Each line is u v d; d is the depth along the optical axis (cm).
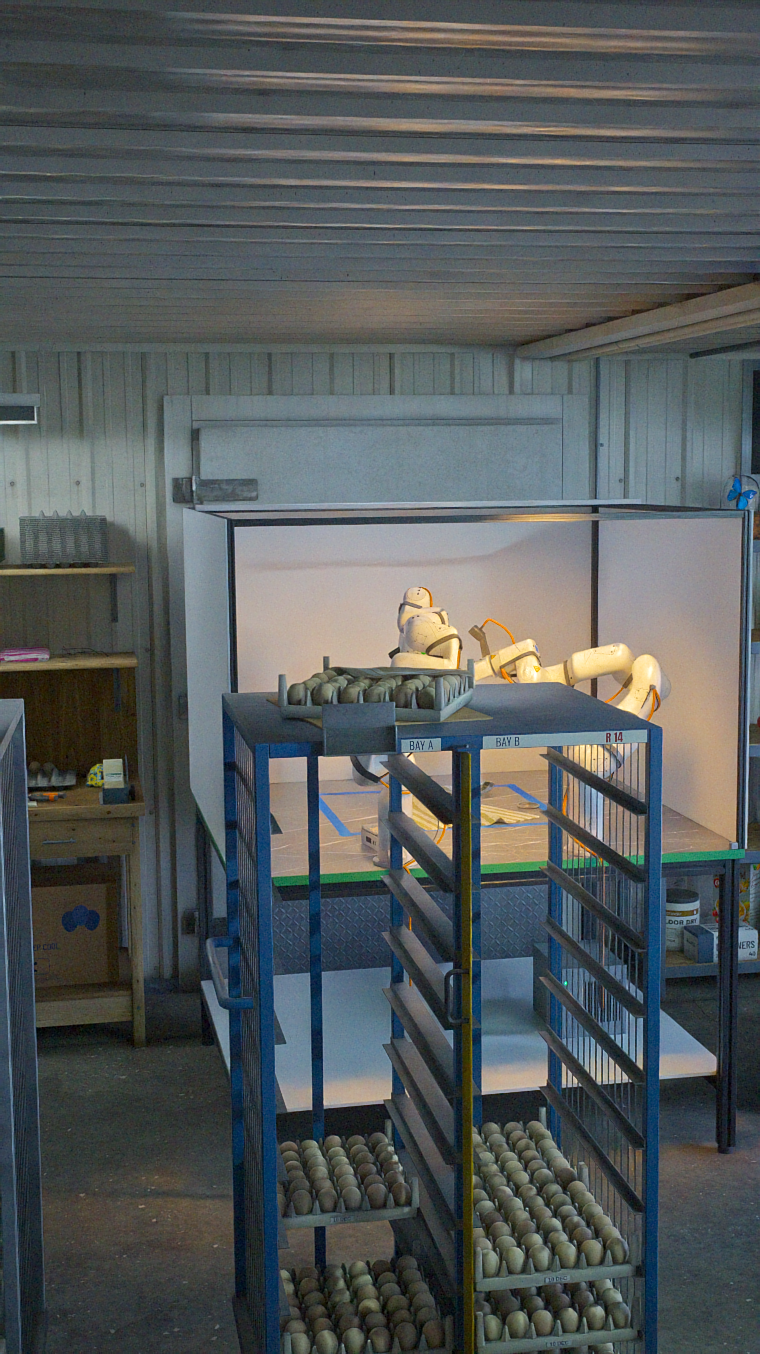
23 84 199.4
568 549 581.8
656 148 240.0
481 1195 330.7
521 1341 307.0
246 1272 360.5
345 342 599.6
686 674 505.9
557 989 357.6
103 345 594.2
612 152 239.3
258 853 284.7
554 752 354.0
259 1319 332.3
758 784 665.6
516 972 574.8
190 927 625.8
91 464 600.0
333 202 278.3
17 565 592.2
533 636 583.3
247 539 558.6
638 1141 308.5
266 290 433.9
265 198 275.8
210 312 477.8
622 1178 318.7
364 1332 306.6
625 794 308.5
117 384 599.6
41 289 423.9
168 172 250.5
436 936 309.5
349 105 208.9
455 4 164.7
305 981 567.2
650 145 239.5
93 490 601.9
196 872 624.7
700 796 498.6
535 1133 361.7
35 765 602.8
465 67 188.6
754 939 621.7
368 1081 475.1
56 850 556.8
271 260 366.4
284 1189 339.3
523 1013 532.2
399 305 464.5
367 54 185.8
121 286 406.1
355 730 284.8
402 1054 350.1
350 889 448.3
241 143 229.6
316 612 566.5
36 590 603.7
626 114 215.6
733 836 475.6
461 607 576.6
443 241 328.1
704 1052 496.1
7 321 511.2
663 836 484.1
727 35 172.4
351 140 231.9
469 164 254.6
